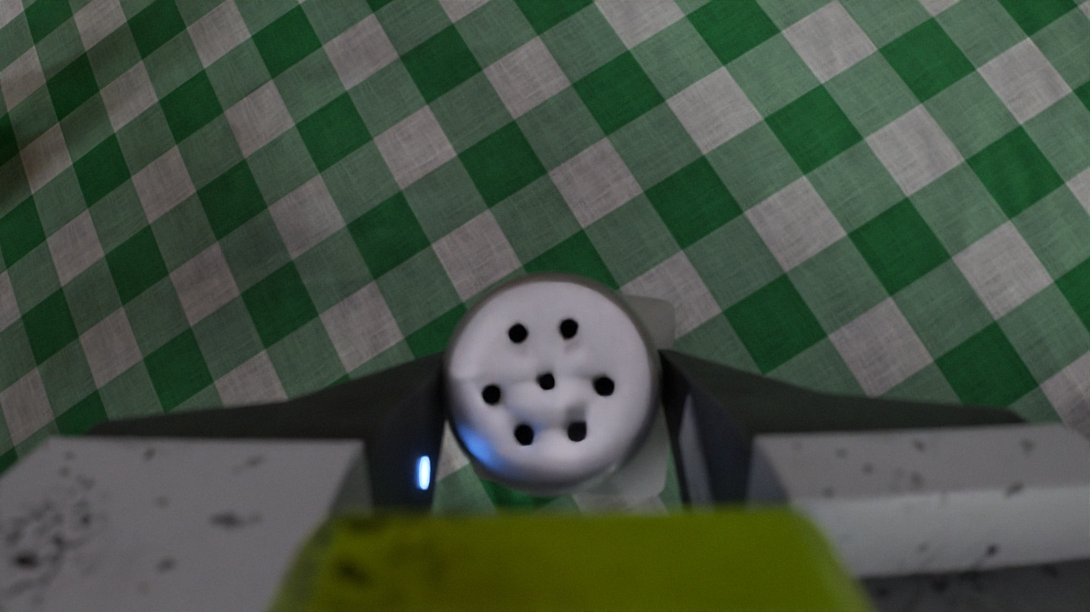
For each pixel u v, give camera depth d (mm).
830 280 196
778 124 207
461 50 230
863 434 67
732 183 206
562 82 221
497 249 215
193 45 250
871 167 200
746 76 211
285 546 52
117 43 257
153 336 230
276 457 64
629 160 213
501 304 112
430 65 230
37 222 248
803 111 206
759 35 213
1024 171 192
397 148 227
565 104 220
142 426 74
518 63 225
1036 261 187
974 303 188
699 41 216
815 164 203
